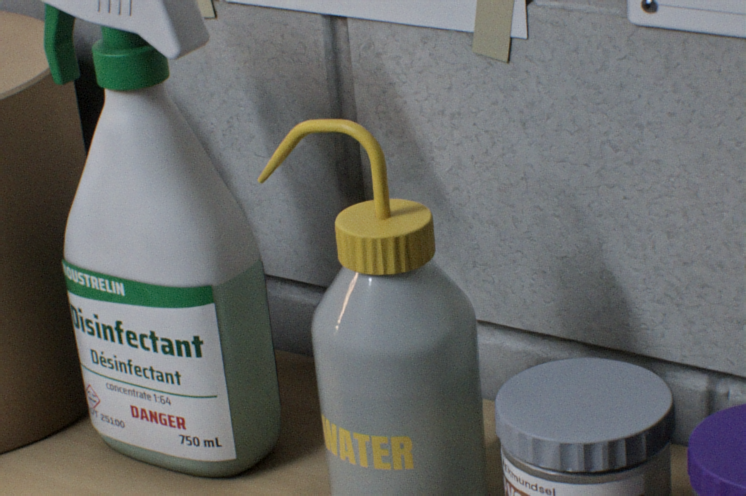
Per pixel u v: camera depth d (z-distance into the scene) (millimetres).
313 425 1013
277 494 955
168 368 940
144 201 907
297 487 959
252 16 1000
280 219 1053
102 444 1012
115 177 911
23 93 953
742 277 909
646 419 827
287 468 976
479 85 942
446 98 956
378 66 970
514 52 922
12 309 982
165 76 903
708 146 888
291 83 1006
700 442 807
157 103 905
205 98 1044
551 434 822
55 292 1001
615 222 934
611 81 900
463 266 998
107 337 953
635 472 829
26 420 1010
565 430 824
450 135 965
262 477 970
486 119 949
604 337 969
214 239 915
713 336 933
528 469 836
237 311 930
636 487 833
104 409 980
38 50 999
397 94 972
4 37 1023
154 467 987
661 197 914
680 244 920
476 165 964
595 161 925
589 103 912
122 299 934
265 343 955
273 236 1062
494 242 980
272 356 965
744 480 778
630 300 950
